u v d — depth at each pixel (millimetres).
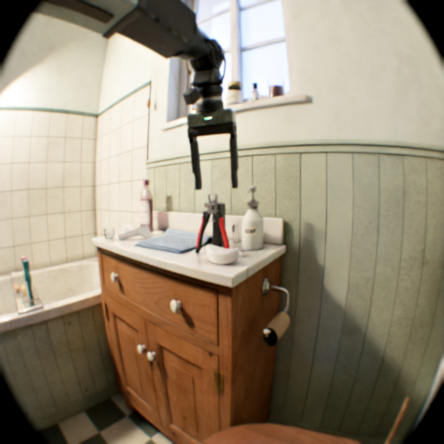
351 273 698
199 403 653
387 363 607
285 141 790
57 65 1204
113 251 805
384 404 595
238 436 470
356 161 666
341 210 709
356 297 688
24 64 950
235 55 1020
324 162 731
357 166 666
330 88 700
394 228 603
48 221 1302
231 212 952
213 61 461
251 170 889
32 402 609
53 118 1260
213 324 584
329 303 746
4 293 918
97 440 735
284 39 911
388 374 600
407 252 576
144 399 858
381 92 593
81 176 1528
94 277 1509
